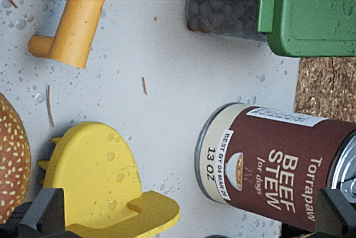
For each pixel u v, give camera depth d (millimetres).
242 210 537
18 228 193
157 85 453
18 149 346
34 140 392
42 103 392
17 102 380
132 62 434
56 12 389
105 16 414
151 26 441
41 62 387
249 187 457
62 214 233
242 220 539
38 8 380
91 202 394
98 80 417
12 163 345
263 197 452
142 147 451
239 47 505
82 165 385
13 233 189
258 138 456
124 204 412
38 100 389
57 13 390
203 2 447
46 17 385
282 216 451
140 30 435
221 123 483
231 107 496
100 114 422
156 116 456
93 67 413
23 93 382
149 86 448
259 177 449
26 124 386
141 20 434
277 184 439
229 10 452
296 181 428
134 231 372
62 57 352
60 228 229
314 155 424
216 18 439
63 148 379
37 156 395
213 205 512
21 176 350
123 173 408
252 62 518
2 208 344
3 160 342
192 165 489
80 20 352
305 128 443
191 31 467
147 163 457
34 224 199
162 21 447
